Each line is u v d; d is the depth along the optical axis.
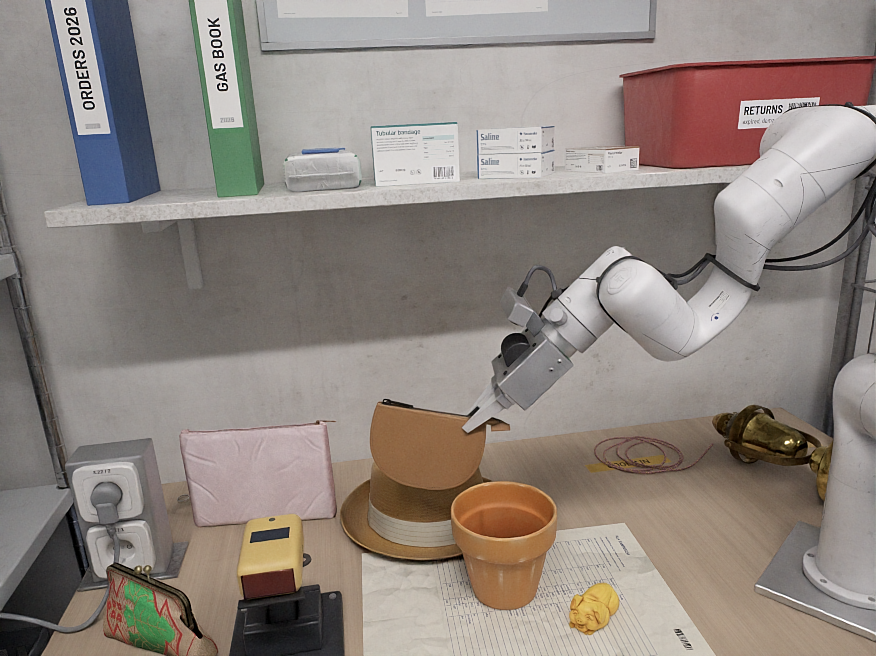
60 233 1.096
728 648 0.796
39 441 1.191
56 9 0.821
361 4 1.067
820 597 0.853
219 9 0.852
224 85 0.879
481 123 1.160
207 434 1.051
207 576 0.974
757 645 0.799
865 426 0.778
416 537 1.006
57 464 1.148
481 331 1.275
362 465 1.273
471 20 1.102
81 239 1.104
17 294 1.056
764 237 0.715
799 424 1.350
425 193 0.921
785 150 0.705
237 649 0.806
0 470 1.194
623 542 1.003
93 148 0.874
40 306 1.124
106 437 1.210
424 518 1.000
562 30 1.132
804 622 0.831
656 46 1.173
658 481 1.166
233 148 0.904
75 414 1.188
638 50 1.170
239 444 1.054
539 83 1.157
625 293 0.740
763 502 1.088
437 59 1.117
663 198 1.259
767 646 0.796
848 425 0.818
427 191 0.921
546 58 1.147
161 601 0.801
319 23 1.065
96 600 0.934
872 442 0.805
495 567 0.836
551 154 1.027
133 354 1.174
